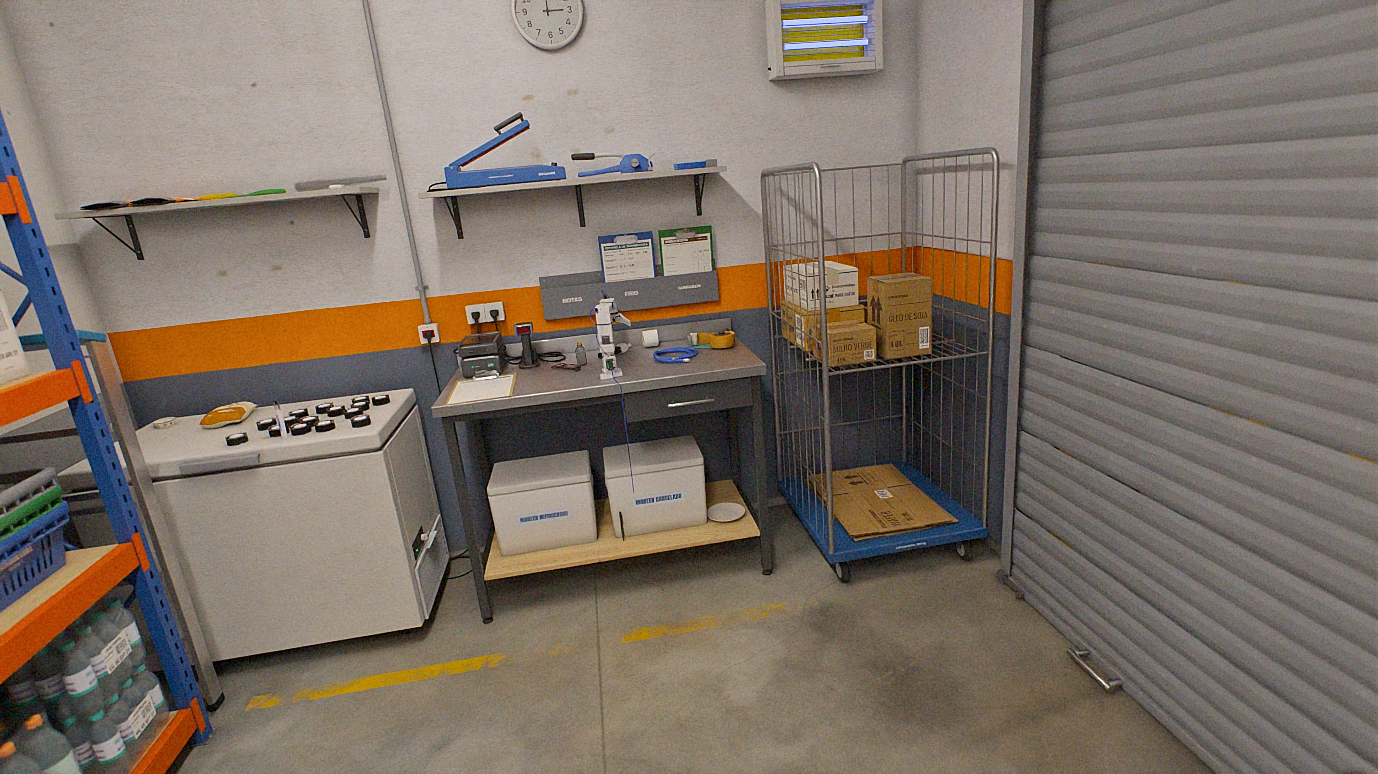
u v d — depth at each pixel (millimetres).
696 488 2789
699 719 2076
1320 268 1385
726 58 2801
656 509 2785
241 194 2568
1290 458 1479
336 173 2669
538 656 2427
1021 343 2390
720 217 2963
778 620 2506
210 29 2478
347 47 2566
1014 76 2308
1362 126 1286
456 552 3156
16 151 2345
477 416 2433
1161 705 1916
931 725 1976
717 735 2010
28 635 1576
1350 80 1295
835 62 2771
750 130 2890
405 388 2926
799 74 2769
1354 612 1382
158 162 2558
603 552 2694
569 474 2712
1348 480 1366
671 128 2835
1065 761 1818
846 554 2618
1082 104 1987
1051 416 2261
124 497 1971
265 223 2672
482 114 2702
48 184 2471
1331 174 1345
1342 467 1375
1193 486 1741
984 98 2490
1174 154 1693
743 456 3274
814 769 1865
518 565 2654
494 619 2665
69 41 2416
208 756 2099
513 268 2873
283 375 2829
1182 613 1814
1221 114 1567
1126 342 1911
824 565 2829
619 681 2268
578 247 2896
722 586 2747
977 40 2485
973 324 2758
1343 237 1335
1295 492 1477
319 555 2401
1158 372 1814
